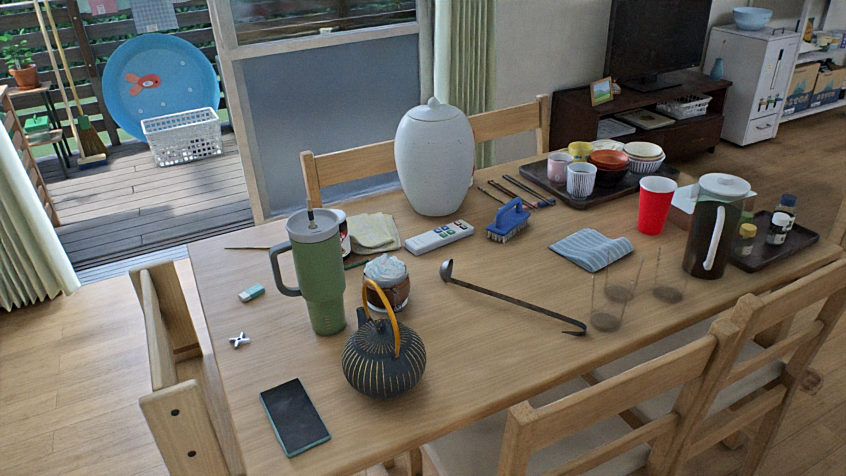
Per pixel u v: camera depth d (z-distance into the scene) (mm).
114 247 2961
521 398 1015
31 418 1963
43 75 3887
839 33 3781
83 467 1781
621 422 1294
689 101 3739
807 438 1764
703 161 3590
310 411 974
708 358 965
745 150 3717
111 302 2542
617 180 1618
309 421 955
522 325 1161
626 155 1633
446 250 1416
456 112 1461
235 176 3671
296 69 2683
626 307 1196
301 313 1223
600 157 1681
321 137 2899
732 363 1075
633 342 1105
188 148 4042
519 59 3163
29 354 2256
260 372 1074
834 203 3060
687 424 1085
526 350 1097
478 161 3282
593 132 3137
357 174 1744
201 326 2374
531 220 1528
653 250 1379
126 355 2234
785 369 1404
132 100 4151
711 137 3575
